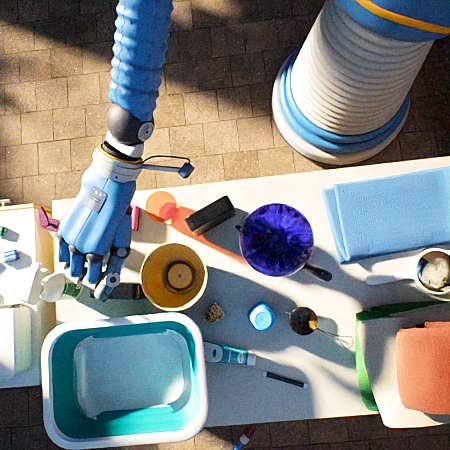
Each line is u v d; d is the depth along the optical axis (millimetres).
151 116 686
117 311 1066
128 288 945
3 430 1805
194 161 1918
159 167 733
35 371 1039
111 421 965
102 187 724
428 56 1912
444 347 821
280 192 1080
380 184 1043
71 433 932
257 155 1903
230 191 1090
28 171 1968
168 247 1009
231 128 1929
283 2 2001
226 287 1055
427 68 1904
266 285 1049
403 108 1648
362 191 1043
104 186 723
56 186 1948
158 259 1032
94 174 731
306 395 1005
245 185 1090
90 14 2064
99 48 2035
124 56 610
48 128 1993
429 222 1023
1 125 2012
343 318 1025
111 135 724
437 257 1020
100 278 776
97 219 725
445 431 1683
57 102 2009
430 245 1023
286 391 1010
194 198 1094
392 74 1256
